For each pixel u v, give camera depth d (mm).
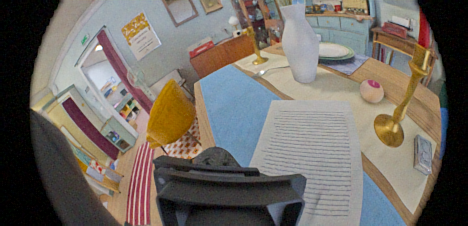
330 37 1132
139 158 1615
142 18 1193
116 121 1783
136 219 749
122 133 1840
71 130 1058
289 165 192
